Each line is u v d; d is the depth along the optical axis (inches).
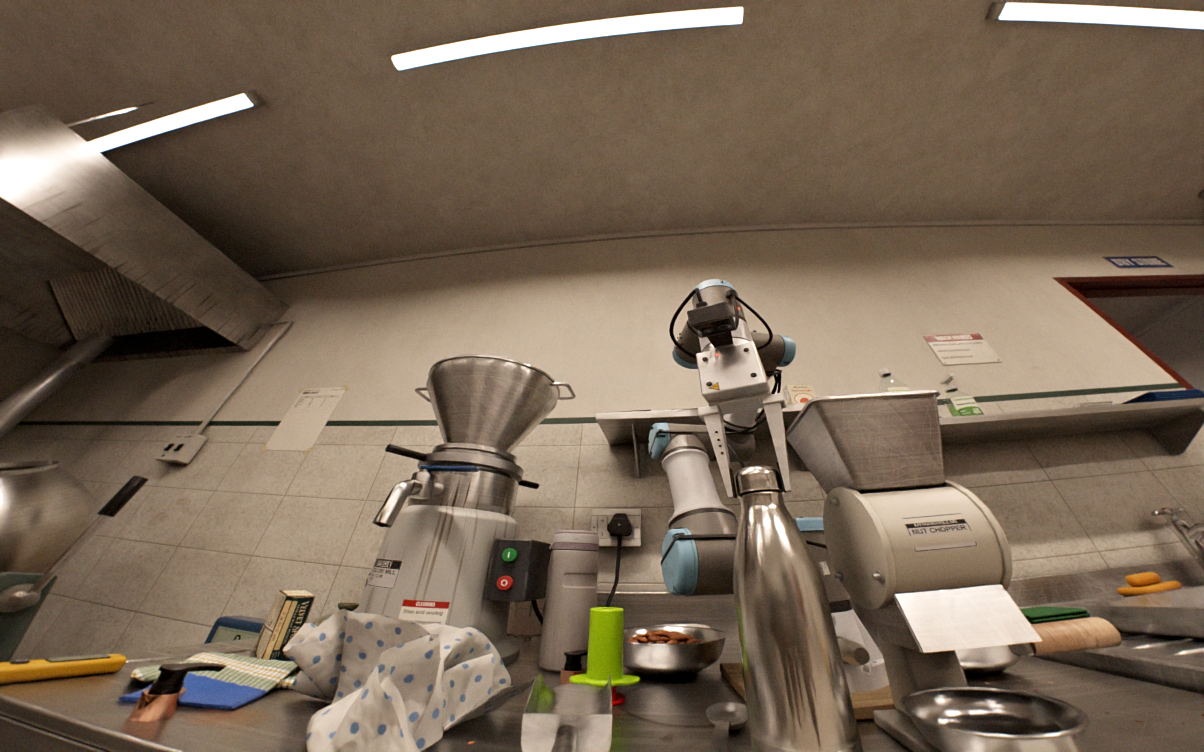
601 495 35.26
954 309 47.81
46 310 54.90
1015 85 43.12
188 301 48.03
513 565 19.15
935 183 57.93
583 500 35.05
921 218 64.57
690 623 26.29
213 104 43.87
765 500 11.65
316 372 51.69
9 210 41.42
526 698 12.62
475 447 24.70
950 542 9.25
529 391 28.12
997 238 59.18
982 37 38.59
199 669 8.96
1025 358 40.74
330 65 42.26
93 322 57.00
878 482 11.43
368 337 56.10
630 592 28.37
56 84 39.54
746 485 12.23
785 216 65.91
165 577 31.53
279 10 36.16
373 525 34.62
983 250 56.94
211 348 56.48
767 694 7.85
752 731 7.76
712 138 53.35
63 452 45.20
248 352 57.31
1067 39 37.48
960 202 60.88
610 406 42.57
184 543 34.11
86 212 36.14
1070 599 23.48
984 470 32.24
